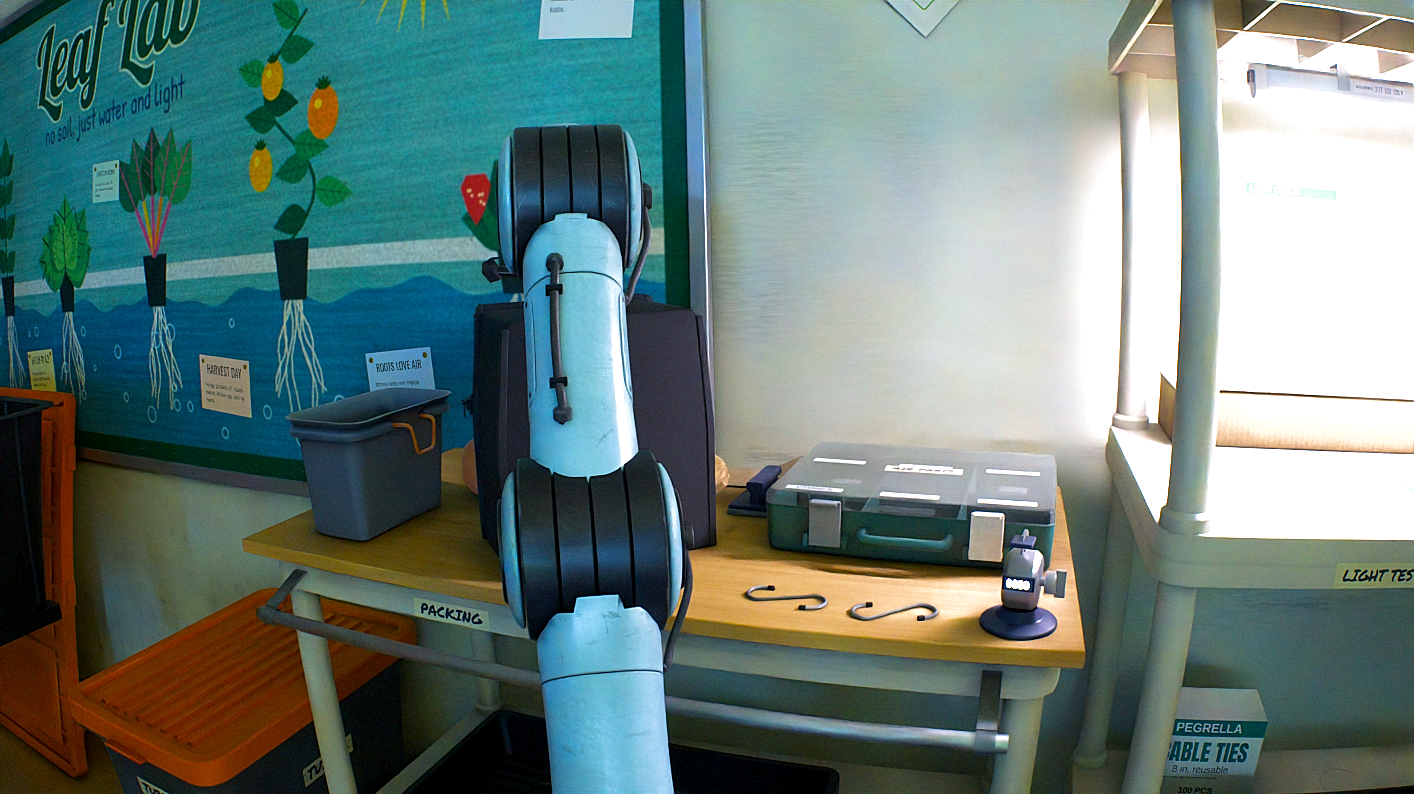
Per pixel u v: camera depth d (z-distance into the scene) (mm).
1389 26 635
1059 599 790
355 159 1478
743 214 1280
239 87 1555
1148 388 1125
